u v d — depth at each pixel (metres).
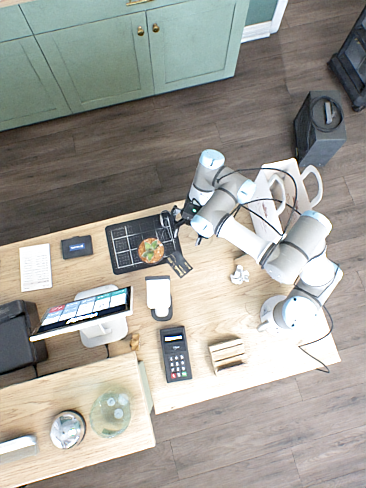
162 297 0.964
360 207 2.019
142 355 1.104
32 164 2.096
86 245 1.176
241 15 1.708
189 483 1.686
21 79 1.737
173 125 2.154
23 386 0.859
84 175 2.077
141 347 1.110
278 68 2.249
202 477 1.692
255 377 1.087
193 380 1.085
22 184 2.065
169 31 1.696
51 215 2.017
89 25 1.542
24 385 0.859
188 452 1.718
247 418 1.754
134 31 1.633
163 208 1.222
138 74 1.916
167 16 1.603
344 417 1.753
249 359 1.099
